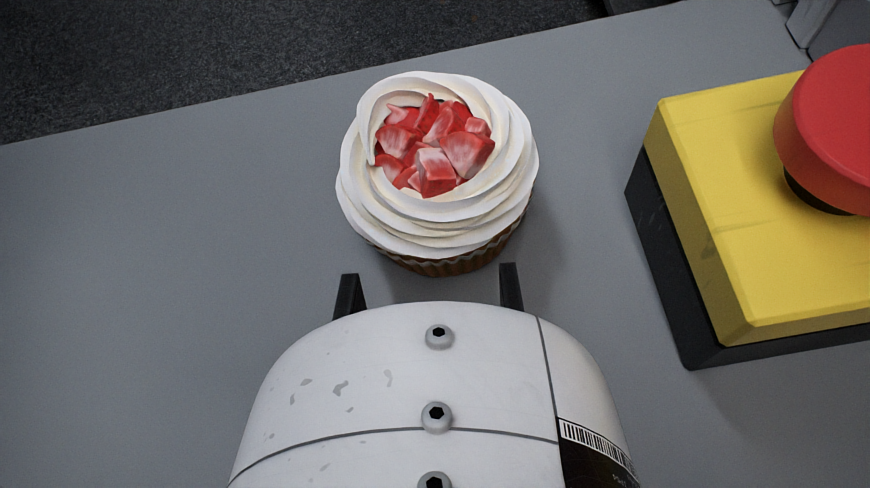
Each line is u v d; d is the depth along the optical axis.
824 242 0.132
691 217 0.147
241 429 0.186
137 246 0.222
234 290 0.208
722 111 0.150
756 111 0.149
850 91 0.119
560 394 0.093
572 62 0.231
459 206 0.161
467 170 0.160
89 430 0.193
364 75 0.243
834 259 0.130
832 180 0.116
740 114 0.149
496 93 0.173
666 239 0.168
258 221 0.219
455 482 0.076
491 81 0.232
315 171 0.225
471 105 0.173
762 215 0.136
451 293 0.196
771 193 0.138
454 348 0.096
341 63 1.228
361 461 0.080
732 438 0.165
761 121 0.147
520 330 0.102
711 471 0.162
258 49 1.280
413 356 0.094
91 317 0.211
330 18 1.291
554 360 0.099
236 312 0.204
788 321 0.127
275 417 0.095
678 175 0.151
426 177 0.158
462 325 0.101
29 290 0.220
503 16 1.223
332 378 0.095
